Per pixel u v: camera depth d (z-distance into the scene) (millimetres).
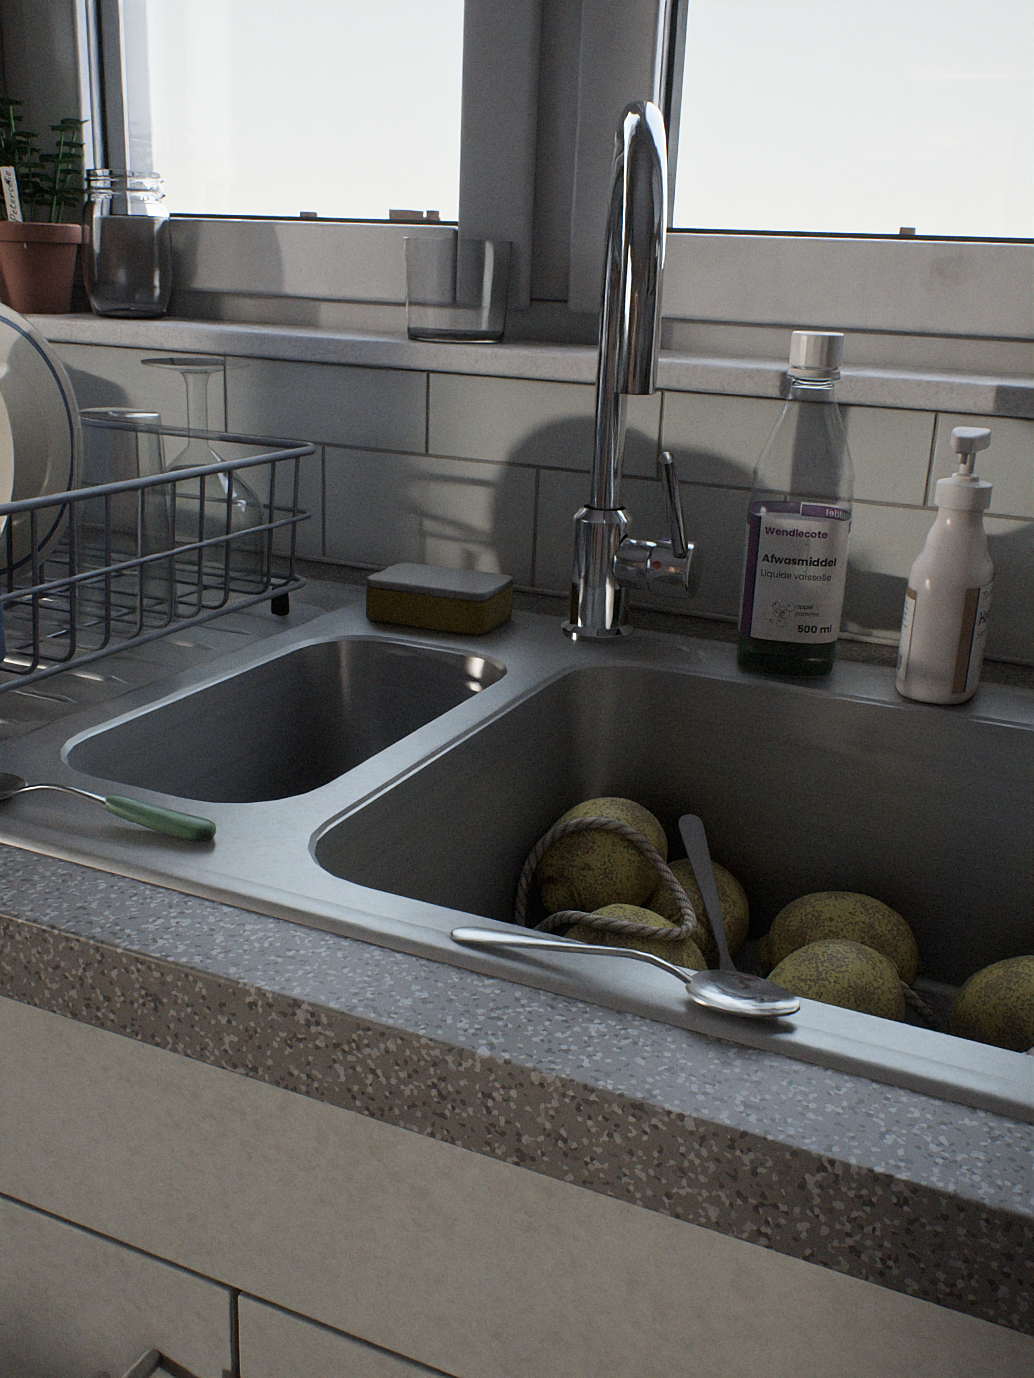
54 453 909
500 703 808
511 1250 524
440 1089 465
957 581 811
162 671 863
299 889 562
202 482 866
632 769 922
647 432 1018
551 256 1139
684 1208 435
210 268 1261
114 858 580
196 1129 581
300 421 1144
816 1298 470
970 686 838
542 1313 525
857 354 1056
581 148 1085
